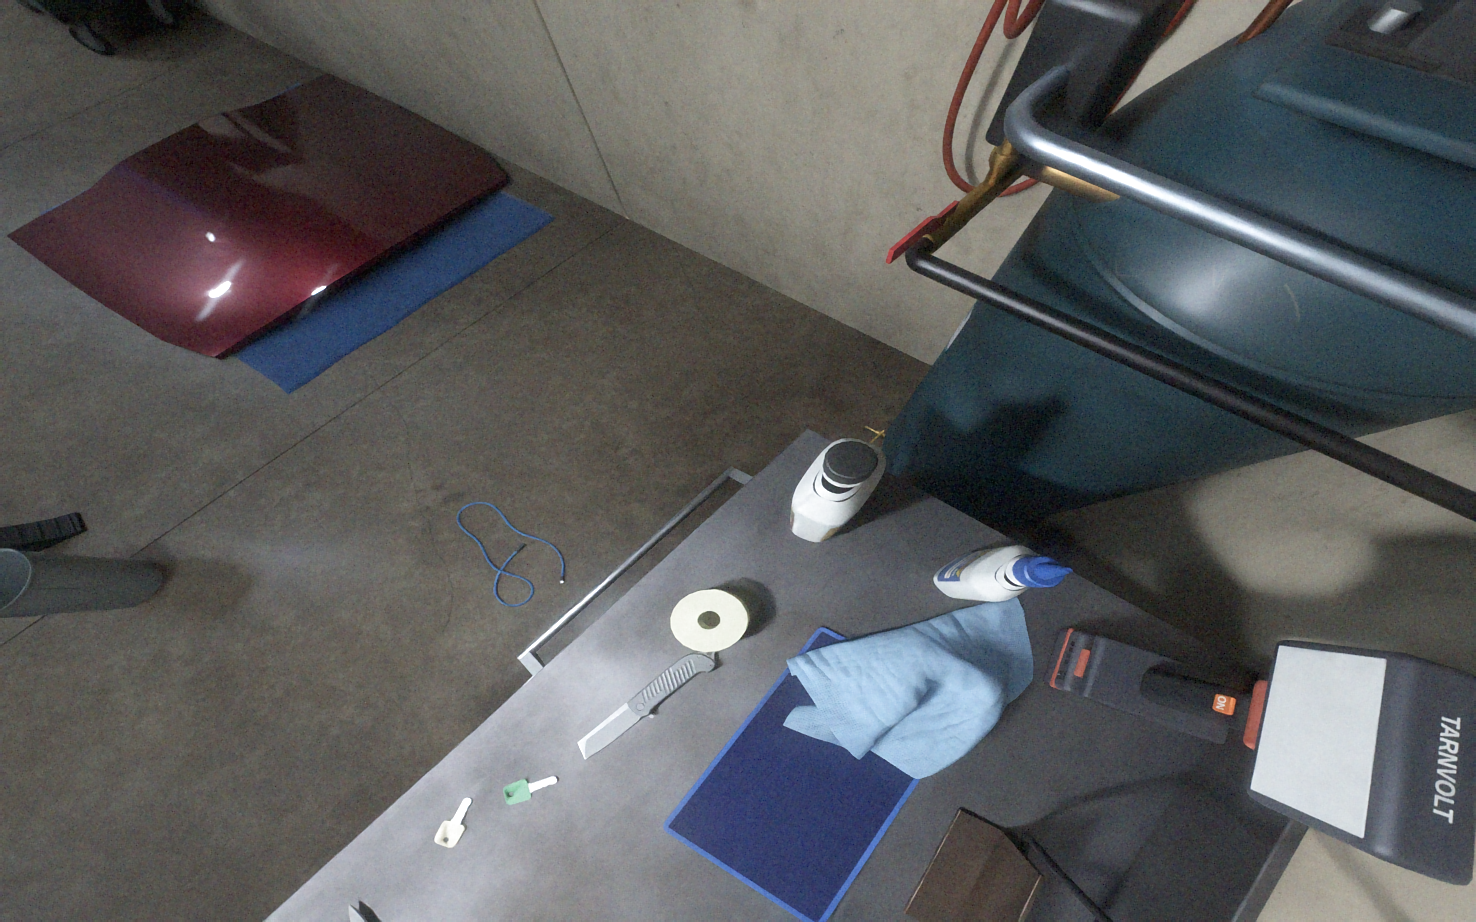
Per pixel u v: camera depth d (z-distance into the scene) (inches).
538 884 16.31
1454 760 8.52
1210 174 13.08
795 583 19.59
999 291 13.59
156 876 45.61
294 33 79.62
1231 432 17.62
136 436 61.78
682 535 56.02
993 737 17.57
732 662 18.60
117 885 45.42
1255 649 20.33
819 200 48.21
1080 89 12.34
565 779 17.35
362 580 54.89
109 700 51.01
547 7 45.51
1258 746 10.77
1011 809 16.80
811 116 40.32
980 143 34.71
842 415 60.97
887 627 18.94
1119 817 16.66
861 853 16.32
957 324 53.26
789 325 65.82
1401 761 8.58
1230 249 13.11
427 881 16.39
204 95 84.77
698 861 16.45
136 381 64.63
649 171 59.51
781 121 42.39
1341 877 12.82
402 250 71.63
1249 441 18.06
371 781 47.99
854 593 19.41
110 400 63.69
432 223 70.03
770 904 16.00
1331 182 11.57
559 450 60.02
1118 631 18.74
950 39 30.12
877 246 49.43
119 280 67.47
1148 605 28.26
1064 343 18.50
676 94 46.25
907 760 16.78
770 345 64.77
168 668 52.01
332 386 63.81
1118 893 15.74
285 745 49.23
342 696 50.73
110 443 61.50
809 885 16.05
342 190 69.66
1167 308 14.56
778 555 20.00
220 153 72.68
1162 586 28.64
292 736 49.51
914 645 17.12
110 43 87.73
